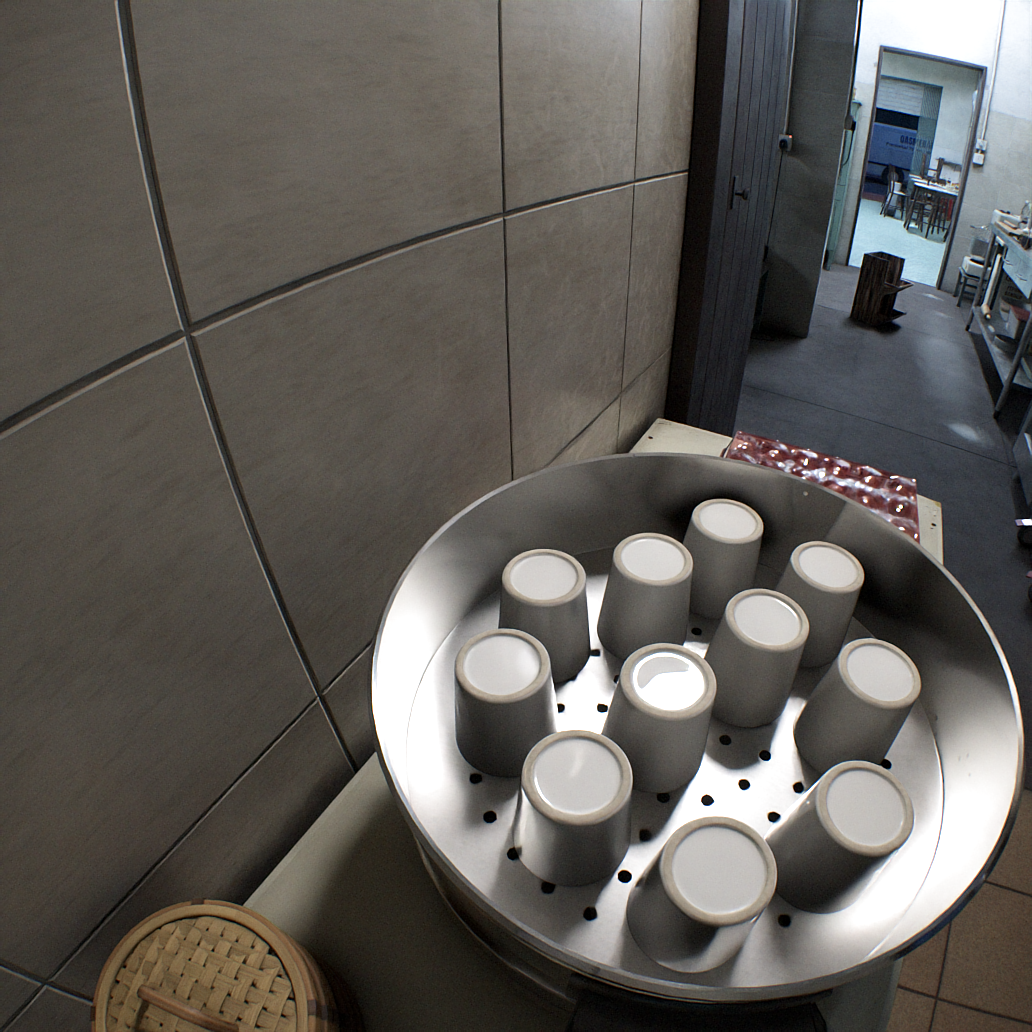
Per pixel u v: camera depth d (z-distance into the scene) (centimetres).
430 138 36.2
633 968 28.8
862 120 427.8
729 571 47.1
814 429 252.8
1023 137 360.1
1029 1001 77.7
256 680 38.5
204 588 32.5
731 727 41.6
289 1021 25.5
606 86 53.5
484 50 36.8
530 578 42.9
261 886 42.4
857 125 432.7
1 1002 22.0
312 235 31.2
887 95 902.3
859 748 35.5
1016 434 258.1
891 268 367.7
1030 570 178.5
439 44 33.1
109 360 23.3
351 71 28.5
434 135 36.4
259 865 43.6
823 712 37.0
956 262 454.6
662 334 95.0
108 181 19.9
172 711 32.3
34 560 22.5
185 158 22.7
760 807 36.5
